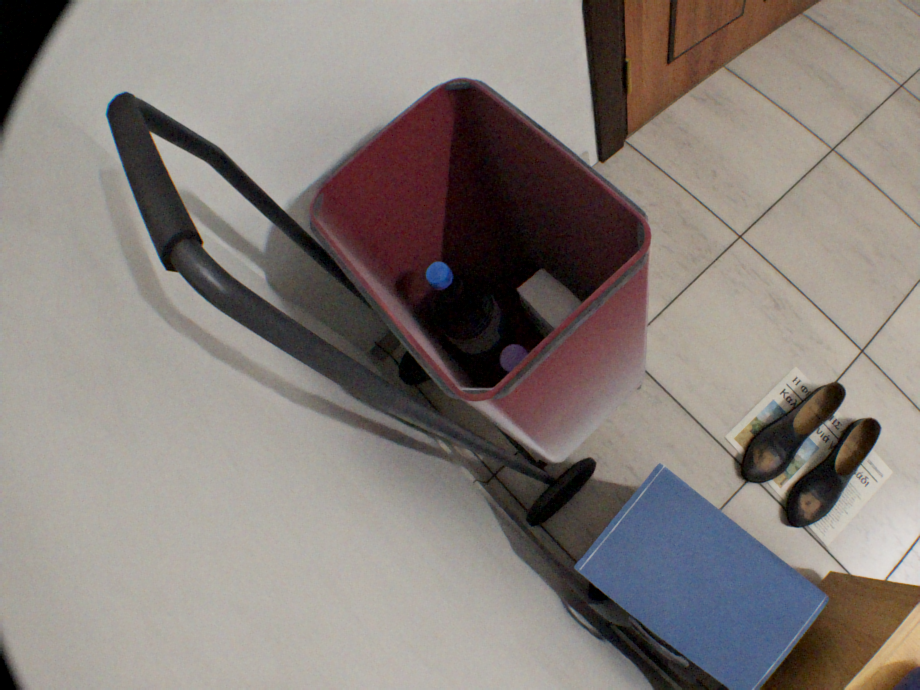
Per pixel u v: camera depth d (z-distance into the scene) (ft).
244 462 1.064
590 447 3.800
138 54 1.180
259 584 0.794
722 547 2.491
